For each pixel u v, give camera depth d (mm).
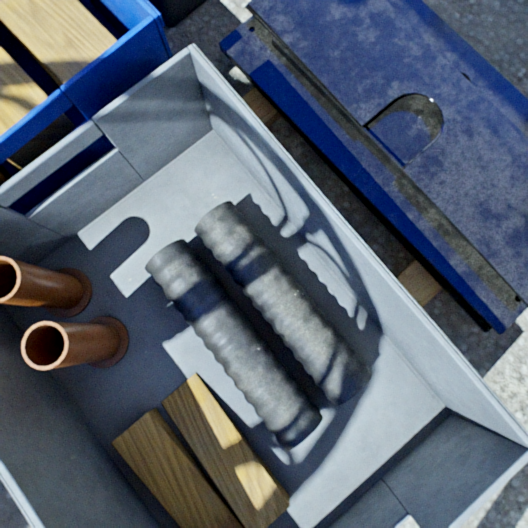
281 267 428
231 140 449
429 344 344
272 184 426
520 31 522
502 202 429
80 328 369
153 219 474
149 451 417
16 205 416
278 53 476
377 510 384
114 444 414
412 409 443
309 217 390
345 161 457
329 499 429
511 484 443
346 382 401
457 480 336
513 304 434
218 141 488
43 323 337
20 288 346
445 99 446
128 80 395
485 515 438
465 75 474
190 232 471
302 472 433
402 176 452
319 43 456
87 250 468
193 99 414
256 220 474
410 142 460
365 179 454
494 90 470
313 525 426
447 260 441
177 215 474
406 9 485
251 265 418
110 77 375
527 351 463
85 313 458
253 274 419
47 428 376
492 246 422
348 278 423
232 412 442
